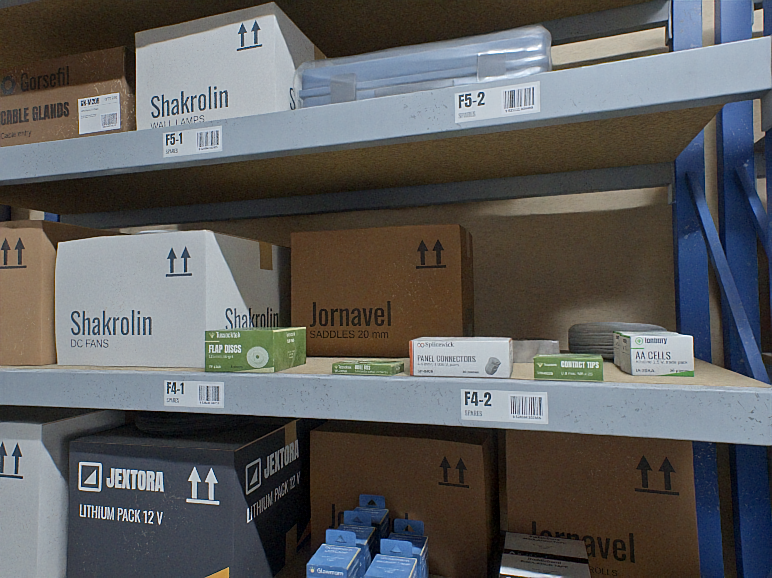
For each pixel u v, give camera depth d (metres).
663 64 0.622
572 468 0.892
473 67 0.808
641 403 0.618
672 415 0.608
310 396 0.747
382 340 1.001
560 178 1.100
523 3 1.051
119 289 0.929
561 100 0.655
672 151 0.969
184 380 0.811
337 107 0.746
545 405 0.650
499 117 0.677
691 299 1.013
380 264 1.006
